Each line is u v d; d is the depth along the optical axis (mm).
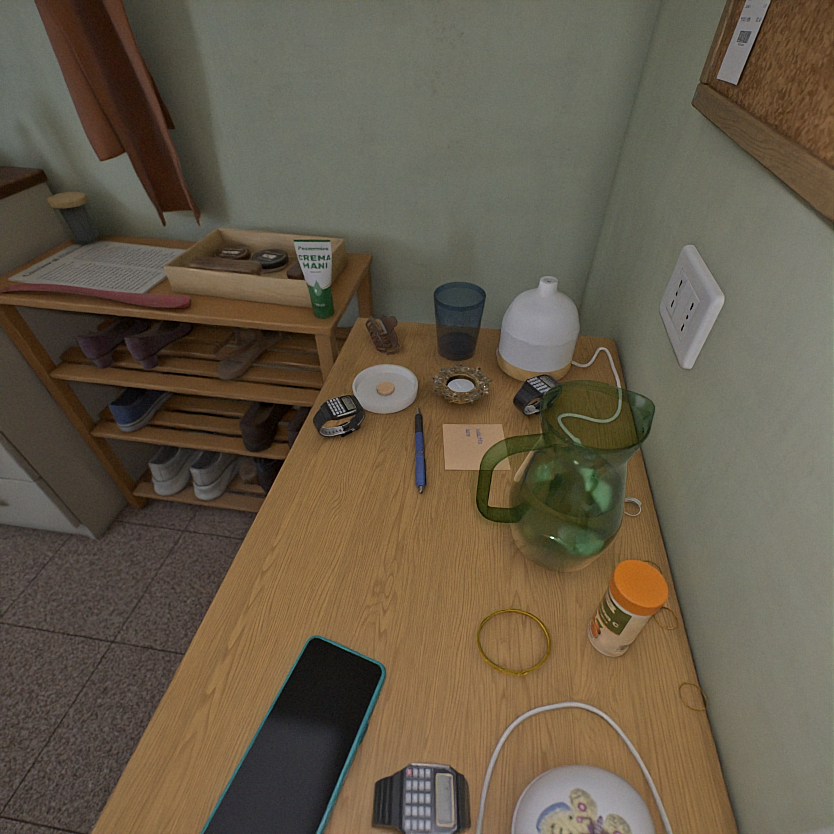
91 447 1258
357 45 841
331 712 360
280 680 386
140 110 966
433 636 409
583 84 821
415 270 1103
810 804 266
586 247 1000
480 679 384
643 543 474
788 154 322
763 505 328
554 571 452
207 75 915
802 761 274
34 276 994
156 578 1274
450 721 363
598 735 357
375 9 805
